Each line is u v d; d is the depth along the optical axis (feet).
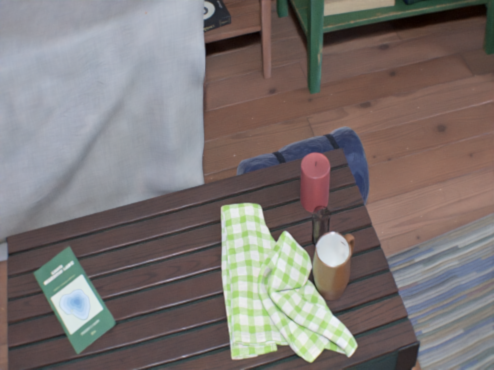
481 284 6.603
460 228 7.048
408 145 7.898
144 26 6.117
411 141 7.937
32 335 4.610
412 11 8.412
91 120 6.435
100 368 4.441
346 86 8.589
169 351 4.511
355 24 8.308
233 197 5.332
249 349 4.460
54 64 6.193
